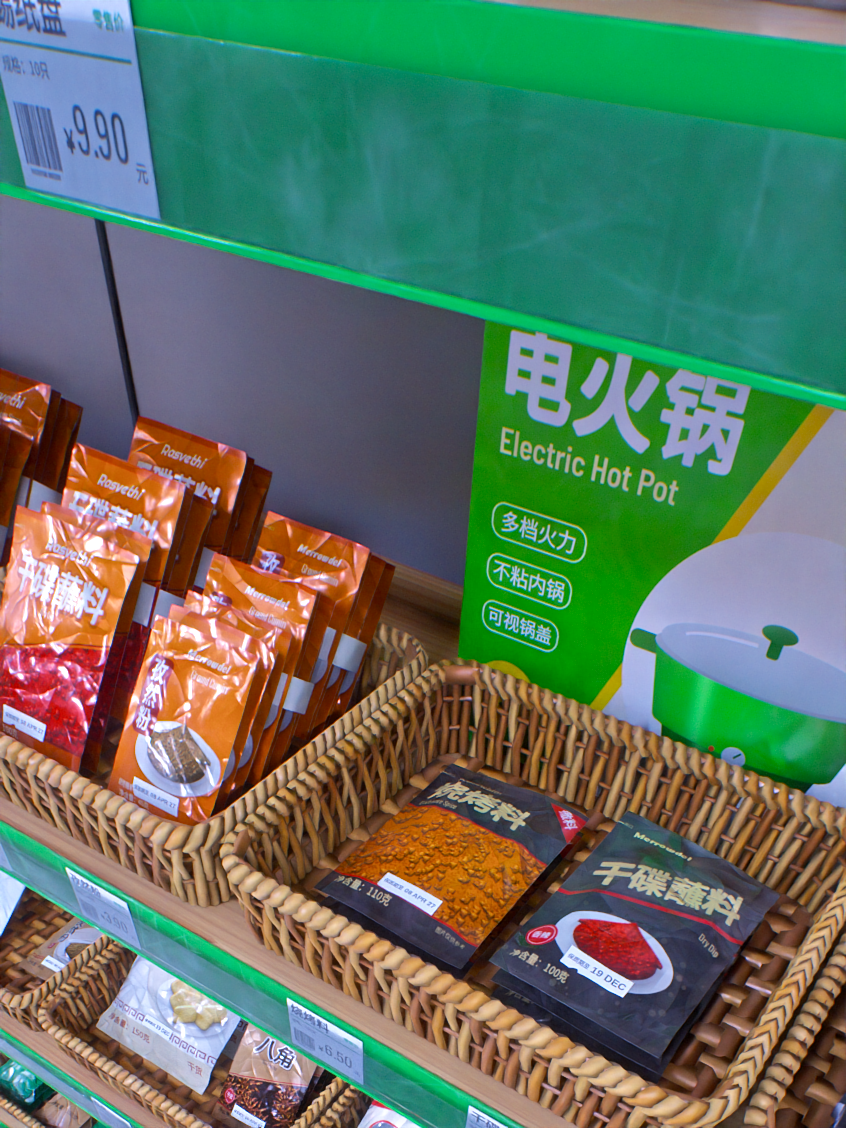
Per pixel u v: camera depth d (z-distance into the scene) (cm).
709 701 56.1
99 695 63.8
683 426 46.9
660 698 57.9
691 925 51.9
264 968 55.9
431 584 77.7
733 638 52.6
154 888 59.7
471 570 59.6
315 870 60.5
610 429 49.0
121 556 60.0
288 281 72.9
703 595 52.0
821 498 45.5
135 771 61.6
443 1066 51.9
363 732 58.3
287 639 58.0
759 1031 44.9
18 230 84.6
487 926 54.7
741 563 49.7
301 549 62.3
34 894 113.2
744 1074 43.0
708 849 60.9
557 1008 50.9
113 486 61.9
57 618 61.9
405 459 77.3
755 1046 44.2
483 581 59.7
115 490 61.8
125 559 59.9
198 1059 95.7
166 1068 98.0
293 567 62.3
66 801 57.2
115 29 23.6
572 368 48.1
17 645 63.7
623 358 46.4
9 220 84.4
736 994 54.8
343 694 66.7
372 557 61.9
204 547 65.0
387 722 59.7
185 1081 97.0
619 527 52.2
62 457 72.7
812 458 44.6
